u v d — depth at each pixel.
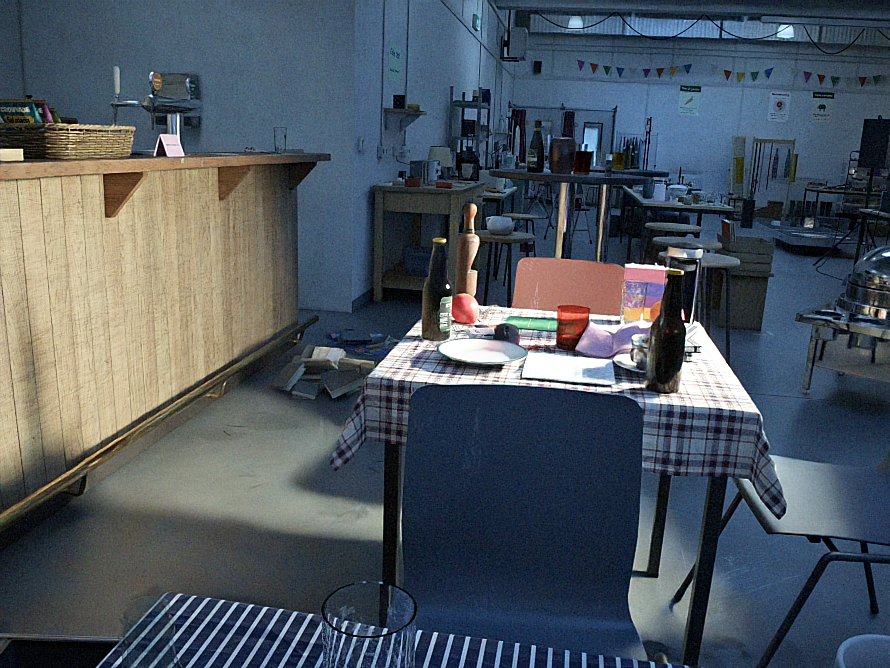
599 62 15.340
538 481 1.213
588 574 1.201
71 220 2.292
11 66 5.131
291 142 5.039
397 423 1.420
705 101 15.166
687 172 15.559
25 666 1.301
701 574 1.430
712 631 1.885
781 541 2.346
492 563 1.217
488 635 1.150
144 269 2.725
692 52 14.940
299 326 3.962
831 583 2.114
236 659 0.633
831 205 15.015
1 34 5.004
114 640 1.165
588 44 15.292
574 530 1.206
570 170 2.908
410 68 6.405
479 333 1.774
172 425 3.029
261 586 2.007
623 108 15.475
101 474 2.564
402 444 1.423
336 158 5.013
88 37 5.105
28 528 2.207
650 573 2.123
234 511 2.407
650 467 1.346
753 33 14.046
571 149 2.872
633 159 15.459
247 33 4.913
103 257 2.473
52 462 2.291
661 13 12.444
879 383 4.078
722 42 14.842
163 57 5.049
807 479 1.735
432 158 6.806
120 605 1.889
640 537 2.347
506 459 1.216
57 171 1.934
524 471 1.215
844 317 3.532
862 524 1.530
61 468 2.336
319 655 0.644
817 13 10.917
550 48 15.391
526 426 1.215
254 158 3.140
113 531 2.245
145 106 3.202
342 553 2.190
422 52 6.819
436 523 1.213
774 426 3.361
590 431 1.203
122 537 2.214
